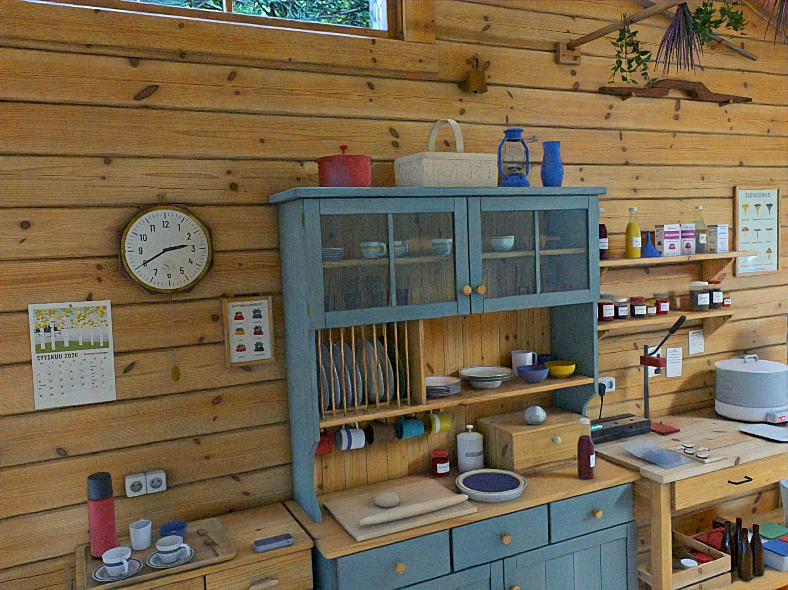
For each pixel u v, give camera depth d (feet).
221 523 7.520
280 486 8.311
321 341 8.196
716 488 8.940
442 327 9.082
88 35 7.038
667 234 10.406
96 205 7.240
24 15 6.780
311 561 7.142
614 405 10.671
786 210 12.200
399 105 8.715
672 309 11.099
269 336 8.109
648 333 10.913
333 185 7.555
